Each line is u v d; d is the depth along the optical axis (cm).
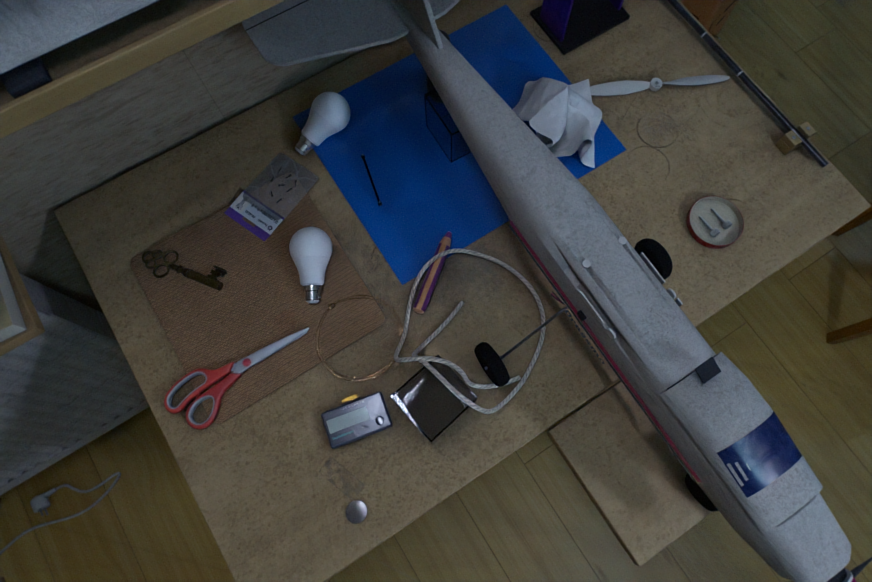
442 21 97.5
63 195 86.9
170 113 85.4
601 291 61.1
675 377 58.3
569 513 150.3
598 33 96.2
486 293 83.5
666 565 146.9
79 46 45.0
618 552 147.7
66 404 118.9
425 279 82.3
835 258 171.9
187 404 77.7
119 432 155.4
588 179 89.1
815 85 189.7
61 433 128.9
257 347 80.6
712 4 157.0
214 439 77.2
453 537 148.4
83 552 146.6
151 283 83.2
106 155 85.2
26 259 93.6
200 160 89.4
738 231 86.6
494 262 84.9
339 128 87.9
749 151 90.8
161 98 82.3
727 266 85.1
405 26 73.0
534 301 83.2
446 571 146.1
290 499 75.1
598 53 95.9
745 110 93.0
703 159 90.3
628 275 61.2
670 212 87.6
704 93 93.8
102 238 85.5
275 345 79.9
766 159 90.4
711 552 148.0
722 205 87.9
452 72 69.8
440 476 76.1
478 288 83.7
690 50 96.3
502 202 70.4
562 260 63.3
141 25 45.6
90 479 151.8
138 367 79.9
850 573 56.3
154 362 80.2
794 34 195.6
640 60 95.6
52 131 76.8
